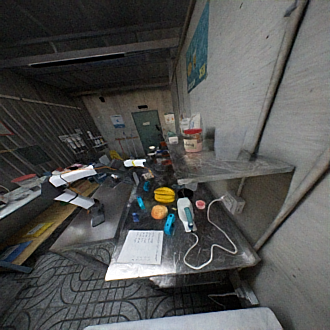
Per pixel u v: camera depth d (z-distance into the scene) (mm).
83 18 1008
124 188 974
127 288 843
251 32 266
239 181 417
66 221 1554
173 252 473
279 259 325
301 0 168
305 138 207
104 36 1172
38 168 1671
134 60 1728
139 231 582
